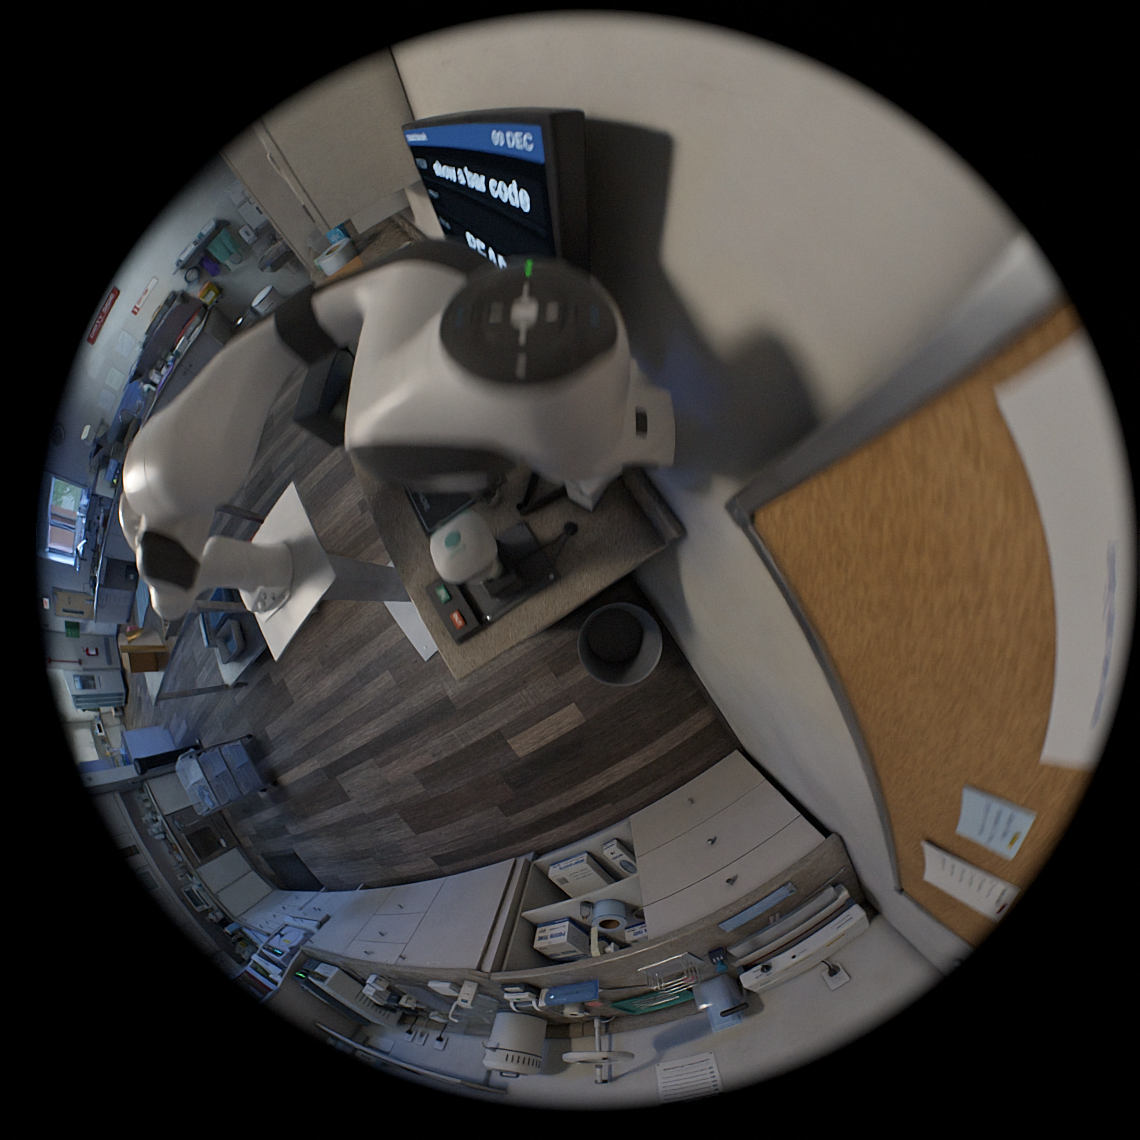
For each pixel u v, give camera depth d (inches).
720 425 11.08
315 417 12.08
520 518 24.85
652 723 56.46
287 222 23.76
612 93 2.24
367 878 51.07
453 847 53.34
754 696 27.52
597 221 7.78
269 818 52.75
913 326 2.94
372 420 5.50
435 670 58.63
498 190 5.89
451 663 23.65
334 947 20.08
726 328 7.54
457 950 23.96
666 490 19.94
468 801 55.02
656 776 55.03
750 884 22.58
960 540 3.89
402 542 24.92
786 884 19.57
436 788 55.44
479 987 17.14
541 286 4.03
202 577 13.89
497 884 41.49
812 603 10.91
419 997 14.66
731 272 5.84
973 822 3.23
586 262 7.37
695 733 55.91
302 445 66.34
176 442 3.95
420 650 58.67
